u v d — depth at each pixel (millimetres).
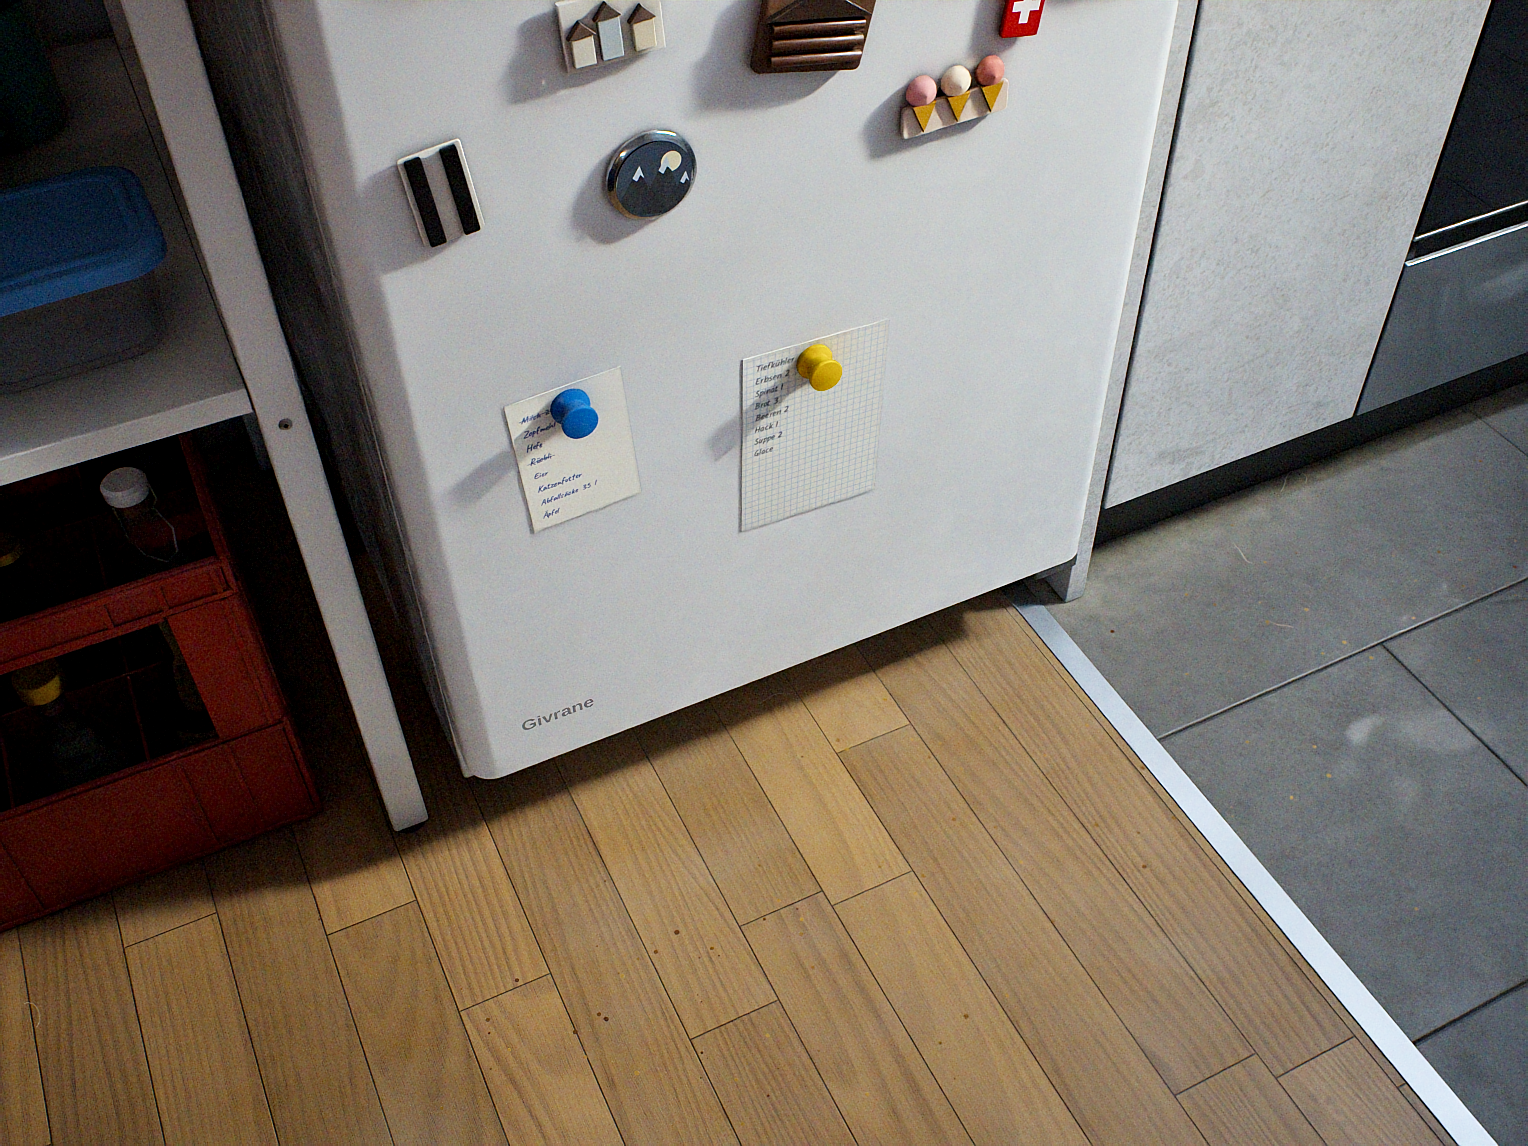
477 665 1021
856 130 871
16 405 858
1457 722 1249
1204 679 1286
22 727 1143
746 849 1173
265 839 1186
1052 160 955
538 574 991
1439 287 1285
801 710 1269
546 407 902
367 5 699
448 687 1045
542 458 926
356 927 1130
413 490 903
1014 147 934
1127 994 1082
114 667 1269
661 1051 1057
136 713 1131
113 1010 1084
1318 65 1043
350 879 1159
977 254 980
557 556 988
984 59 875
